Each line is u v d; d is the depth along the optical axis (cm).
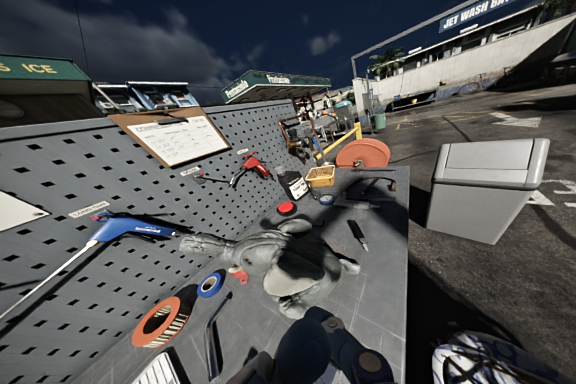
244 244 24.5
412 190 162.3
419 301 77.6
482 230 89.3
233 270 23.6
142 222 33.1
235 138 52.7
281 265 21.0
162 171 37.3
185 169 41.2
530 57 560.0
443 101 710.5
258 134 60.7
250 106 56.7
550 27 505.6
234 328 29.1
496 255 87.2
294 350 5.9
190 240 23.0
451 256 93.0
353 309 26.9
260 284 36.0
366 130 553.5
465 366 45.4
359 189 63.3
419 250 101.5
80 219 28.2
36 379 25.3
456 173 79.1
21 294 24.1
